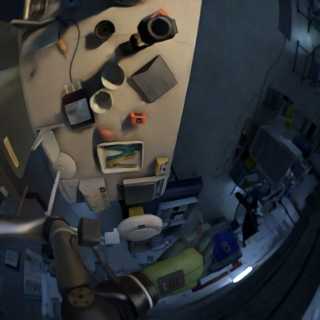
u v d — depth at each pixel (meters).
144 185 0.785
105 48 0.355
